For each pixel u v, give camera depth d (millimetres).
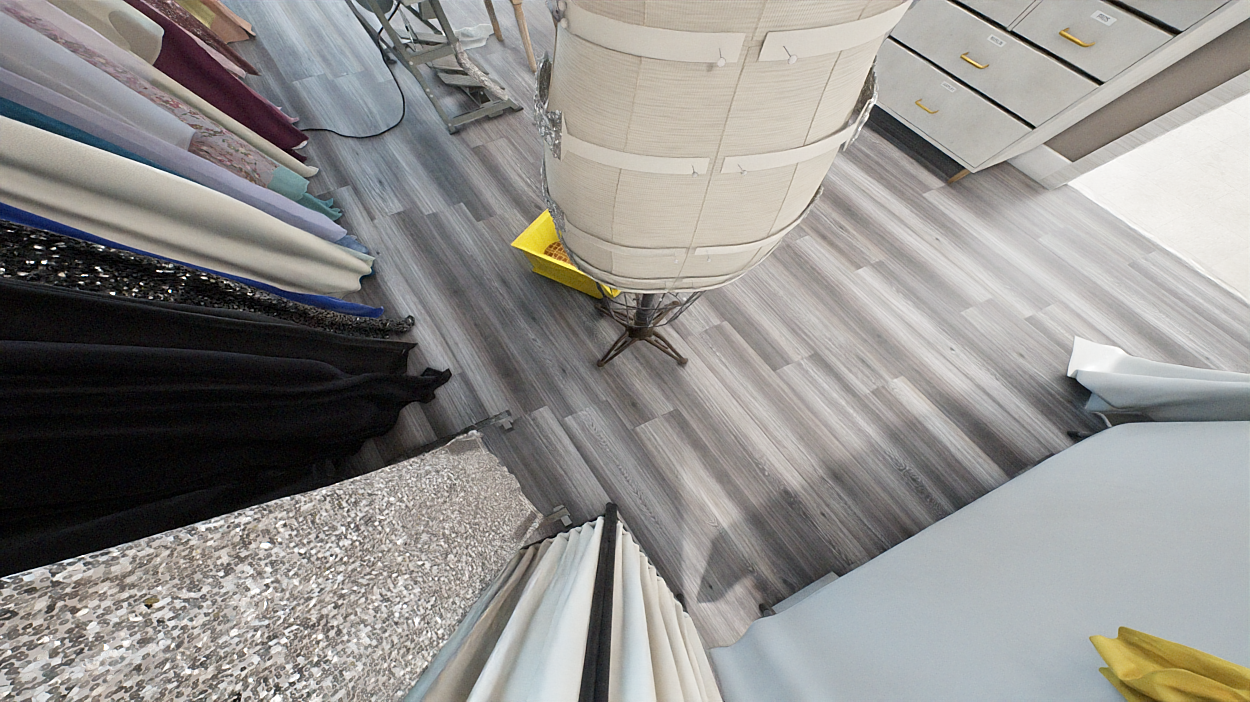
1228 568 613
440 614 514
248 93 1386
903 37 1421
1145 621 591
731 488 1188
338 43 2005
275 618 352
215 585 340
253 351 805
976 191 1606
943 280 1452
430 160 1699
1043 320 1387
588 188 299
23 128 601
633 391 1304
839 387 1303
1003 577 774
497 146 1726
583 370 1334
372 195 1629
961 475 1196
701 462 1217
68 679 240
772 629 900
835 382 1309
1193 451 879
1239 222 1536
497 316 1413
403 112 1769
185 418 632
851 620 833
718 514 1162
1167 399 1033
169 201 784
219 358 623
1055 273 1458
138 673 265
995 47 1232
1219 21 941
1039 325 1380
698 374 1324
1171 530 717
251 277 1068
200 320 690
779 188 290
